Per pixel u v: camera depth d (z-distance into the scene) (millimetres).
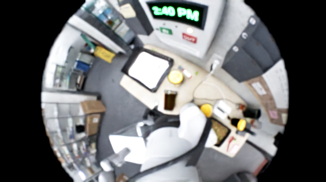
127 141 578
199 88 453
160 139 87
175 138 87
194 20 96
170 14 105
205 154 1056
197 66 460
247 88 252
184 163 55
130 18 170
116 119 1493
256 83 161
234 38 121
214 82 432
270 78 71
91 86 1862
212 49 248
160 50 522
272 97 88
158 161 58
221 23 107
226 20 85
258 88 164
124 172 1450
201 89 450
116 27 898
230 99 400
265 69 59
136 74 547
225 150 374
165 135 93
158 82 508
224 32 131
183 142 83
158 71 510
